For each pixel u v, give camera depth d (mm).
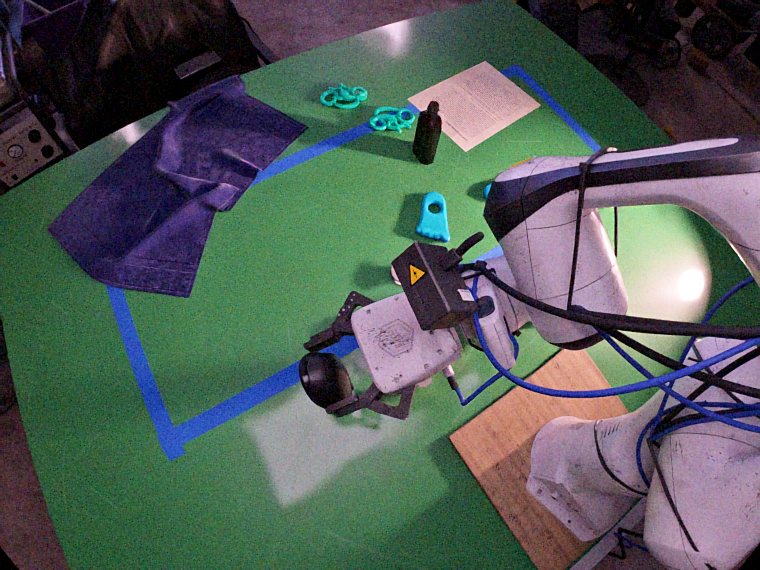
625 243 833
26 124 1133
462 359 705
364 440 636
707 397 320
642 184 242
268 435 629
